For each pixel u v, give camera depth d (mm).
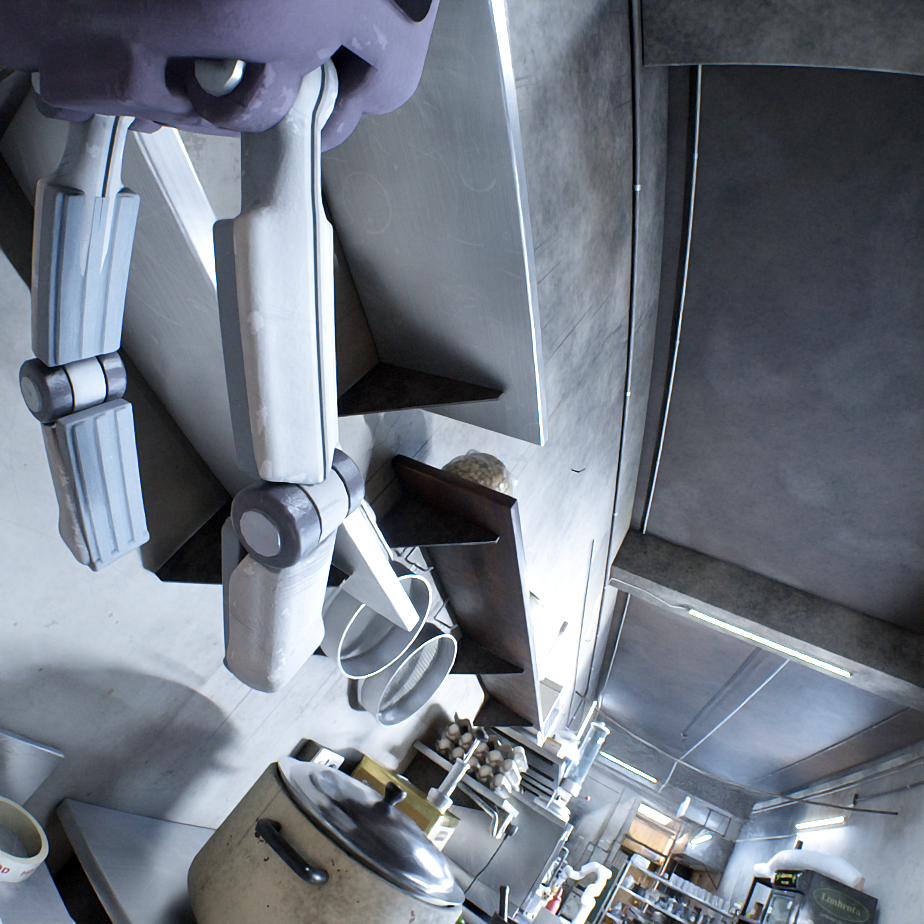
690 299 2014
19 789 382
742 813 5883
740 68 1265
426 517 805
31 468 357
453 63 329
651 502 3121
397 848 458
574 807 8347
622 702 6162
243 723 681
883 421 1761
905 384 1598
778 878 2853
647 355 2230
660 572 3131
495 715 1712
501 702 1700
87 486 78
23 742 382
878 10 743
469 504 735
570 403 1459
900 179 1177
